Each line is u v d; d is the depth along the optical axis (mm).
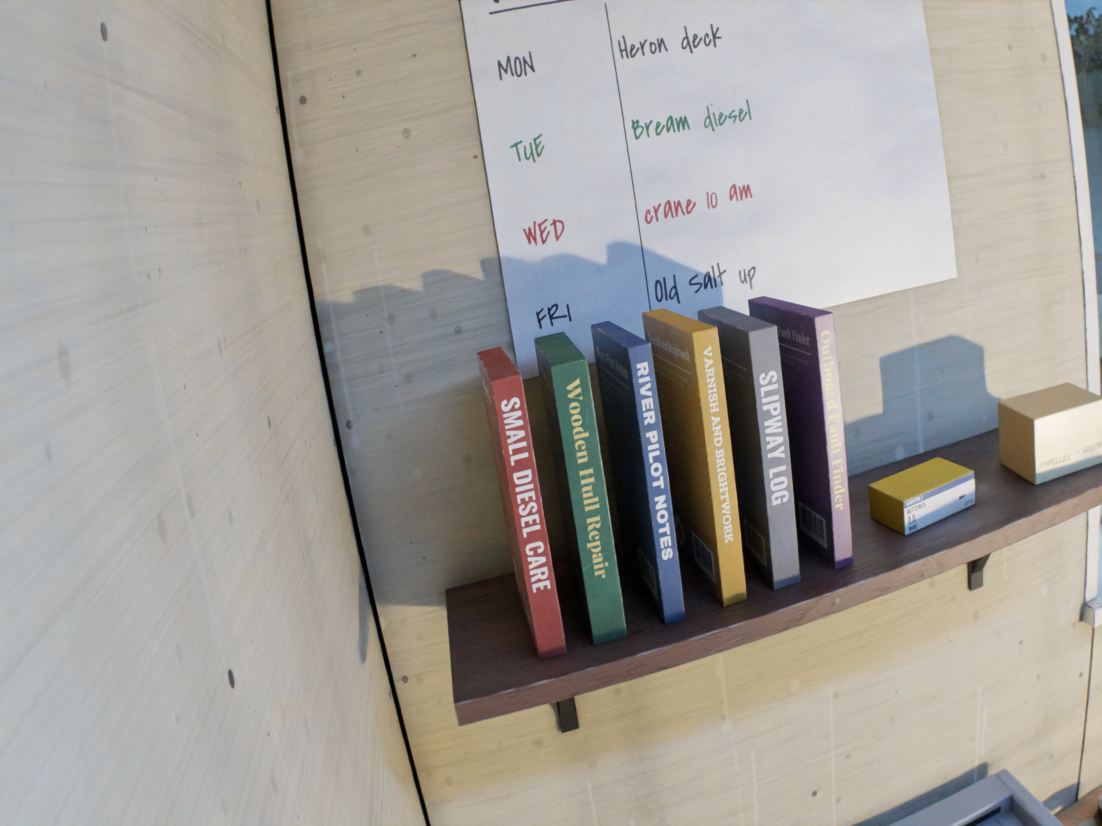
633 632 842
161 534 365
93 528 290
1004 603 1182
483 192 967
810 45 995
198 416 457
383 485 1003
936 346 1091
